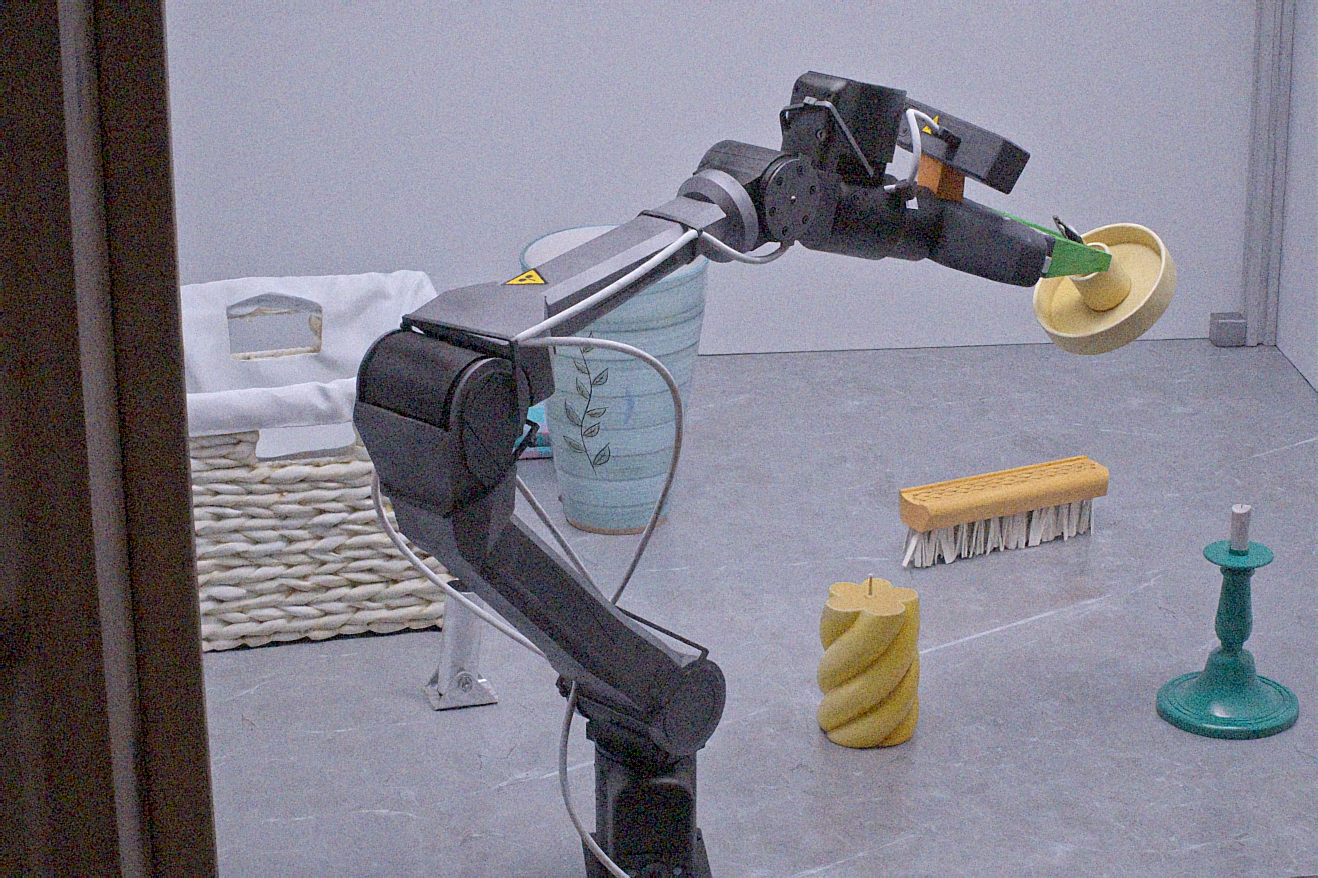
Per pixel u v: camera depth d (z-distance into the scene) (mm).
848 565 2373
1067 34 2791
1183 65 2812
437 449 1640
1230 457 2597
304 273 2796
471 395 1634
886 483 2542
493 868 1902
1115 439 2641
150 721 555
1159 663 2193
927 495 2361
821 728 2095
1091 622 2264
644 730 1835
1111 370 2818
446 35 2733
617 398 2372
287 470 2173
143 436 536
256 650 2221
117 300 527
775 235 1814
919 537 2356
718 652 2217
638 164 2793
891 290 2859
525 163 2781
